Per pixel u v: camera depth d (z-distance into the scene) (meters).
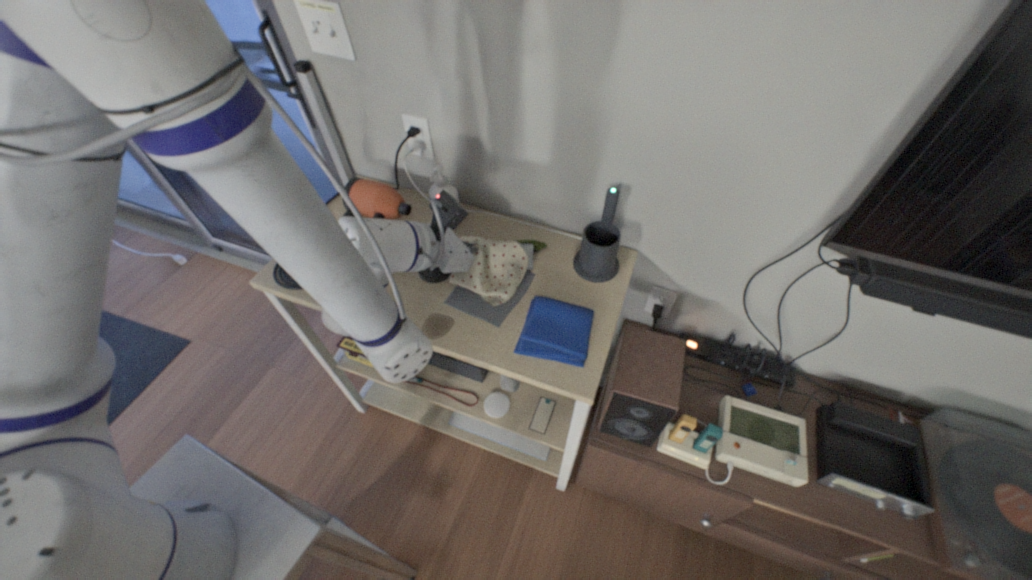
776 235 0.935
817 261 0.949
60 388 0.513
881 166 0.686
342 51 0.958
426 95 0.975
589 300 0.999
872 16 0.613
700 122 0.809
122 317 1.857
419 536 1.389
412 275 1.029
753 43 0.686
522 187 1.083
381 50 0.928
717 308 1.169
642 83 0.792
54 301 0.463
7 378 0.478
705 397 1.180
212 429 1.579
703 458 1.039
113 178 0.454
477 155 1.055
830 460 1.036
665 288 1.180
